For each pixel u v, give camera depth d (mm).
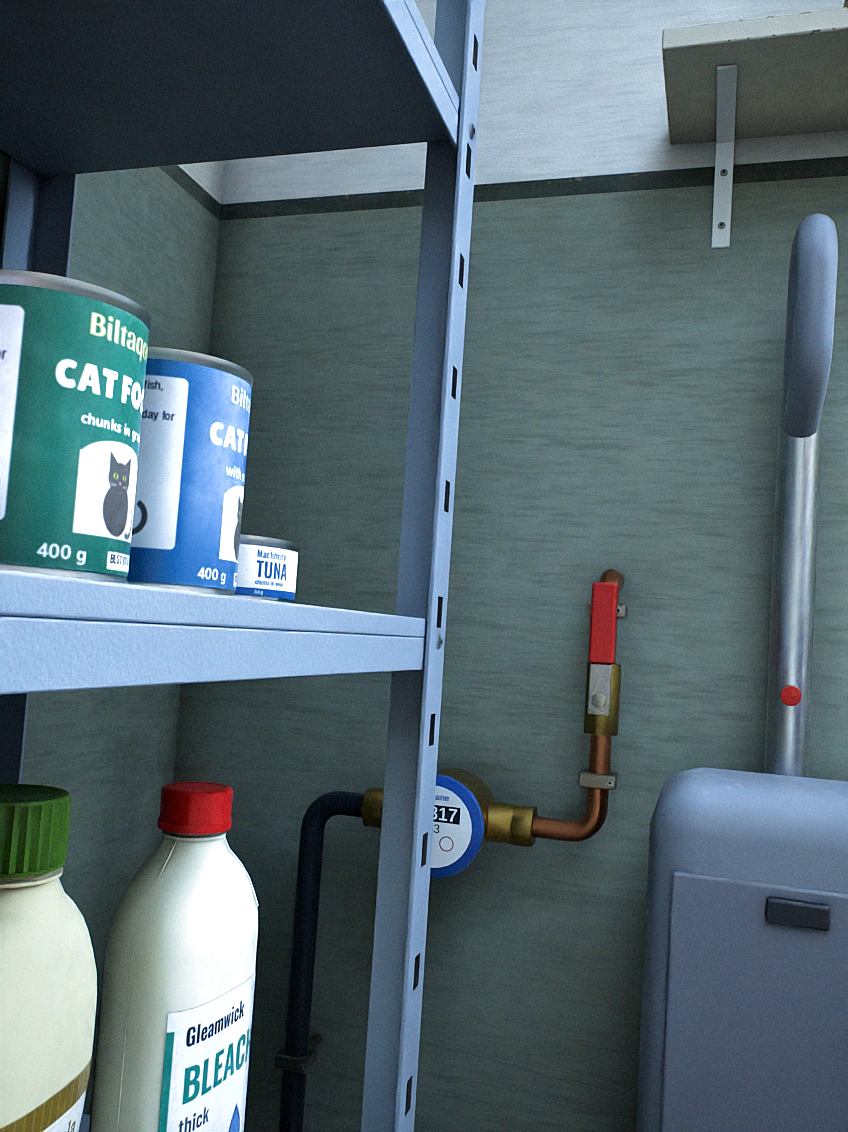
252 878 955
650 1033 671
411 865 588
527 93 943
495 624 906
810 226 703
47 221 749
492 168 947
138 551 420
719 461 860
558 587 892
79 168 732
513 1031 869
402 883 621
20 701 718
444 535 618
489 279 937
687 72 783
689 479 866
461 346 638
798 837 643
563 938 863
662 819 680
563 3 941
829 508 830
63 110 649
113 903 898
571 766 874
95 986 431
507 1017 871
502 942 878
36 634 255
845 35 724
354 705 940
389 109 621
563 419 904
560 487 899
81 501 347
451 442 624
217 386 437
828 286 692
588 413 898
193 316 989
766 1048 636
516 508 910
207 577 433
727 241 872
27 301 340
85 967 420
